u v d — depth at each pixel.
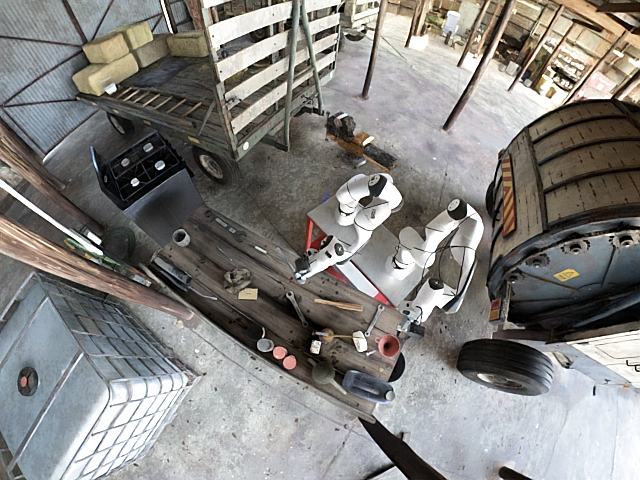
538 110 4.670
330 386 1.099
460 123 3.734
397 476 1.368
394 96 4.047
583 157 0.800
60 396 0.774
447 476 1.312
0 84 2.058
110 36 2.371
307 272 1.194
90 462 0.714
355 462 1.459
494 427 1.477
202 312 1.285
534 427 1.397
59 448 0.632
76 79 2.543
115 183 1.698
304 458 1.488
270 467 1.445
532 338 1.283
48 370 0.834
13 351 0.838
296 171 2.956
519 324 1.480
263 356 1.177
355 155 2.884
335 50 2.475
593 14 2.189
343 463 1.459
